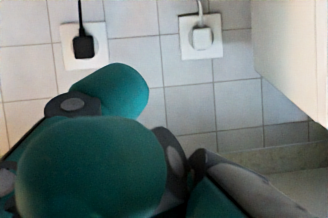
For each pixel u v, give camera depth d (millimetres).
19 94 854
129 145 76
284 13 635
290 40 618
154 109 907
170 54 895
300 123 972
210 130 936
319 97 532
